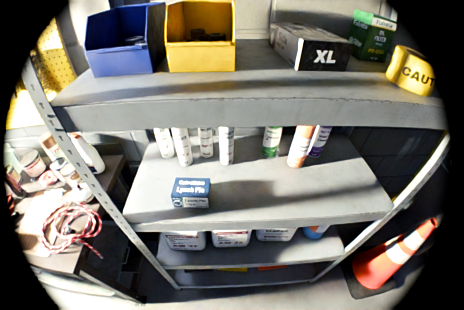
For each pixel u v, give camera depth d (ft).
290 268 4.271
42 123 2.681
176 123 1.156
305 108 1.116
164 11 1.558
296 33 1.383
